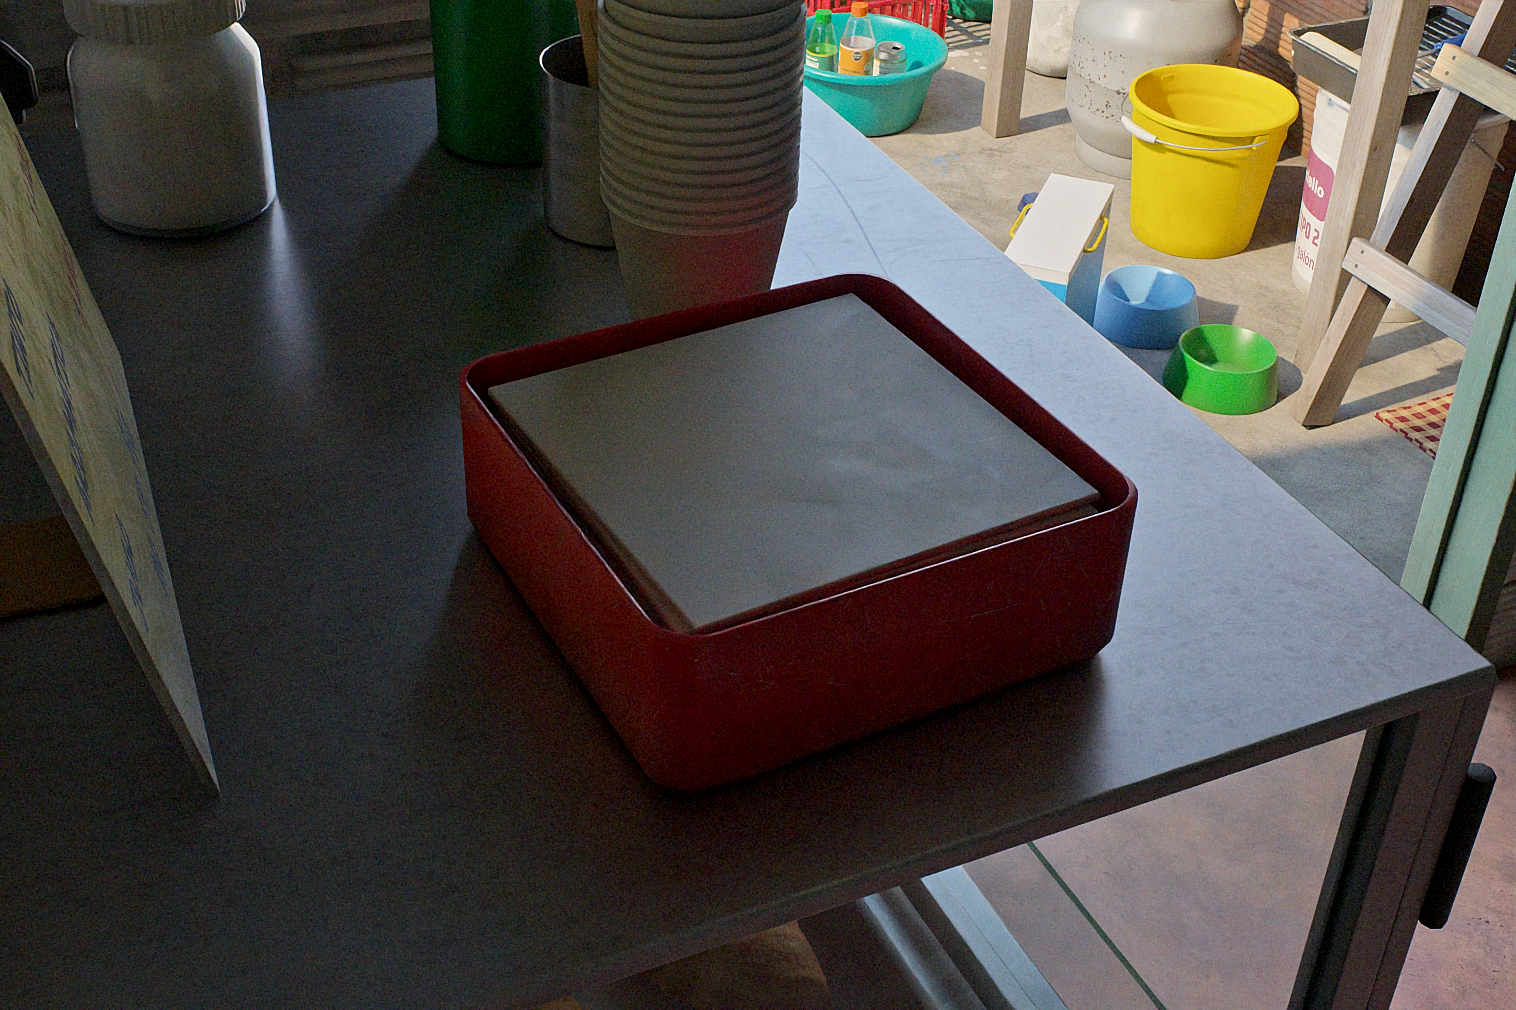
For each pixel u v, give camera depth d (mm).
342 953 413
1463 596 2348
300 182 715
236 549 529
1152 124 3230
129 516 476
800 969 610
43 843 437
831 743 464
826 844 444
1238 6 3768
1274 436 2875
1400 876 550
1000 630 472
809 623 438
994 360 625
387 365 611
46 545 524
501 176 724
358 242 678
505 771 461
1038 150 3683
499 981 408
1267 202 3526
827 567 454
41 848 435
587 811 450
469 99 718
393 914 423
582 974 412
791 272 670
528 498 481
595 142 656
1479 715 525
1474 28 2604
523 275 662
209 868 432
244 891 427
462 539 536
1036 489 483
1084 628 488
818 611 437
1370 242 2754
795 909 431
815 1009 609
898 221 704
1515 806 2238
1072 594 478
